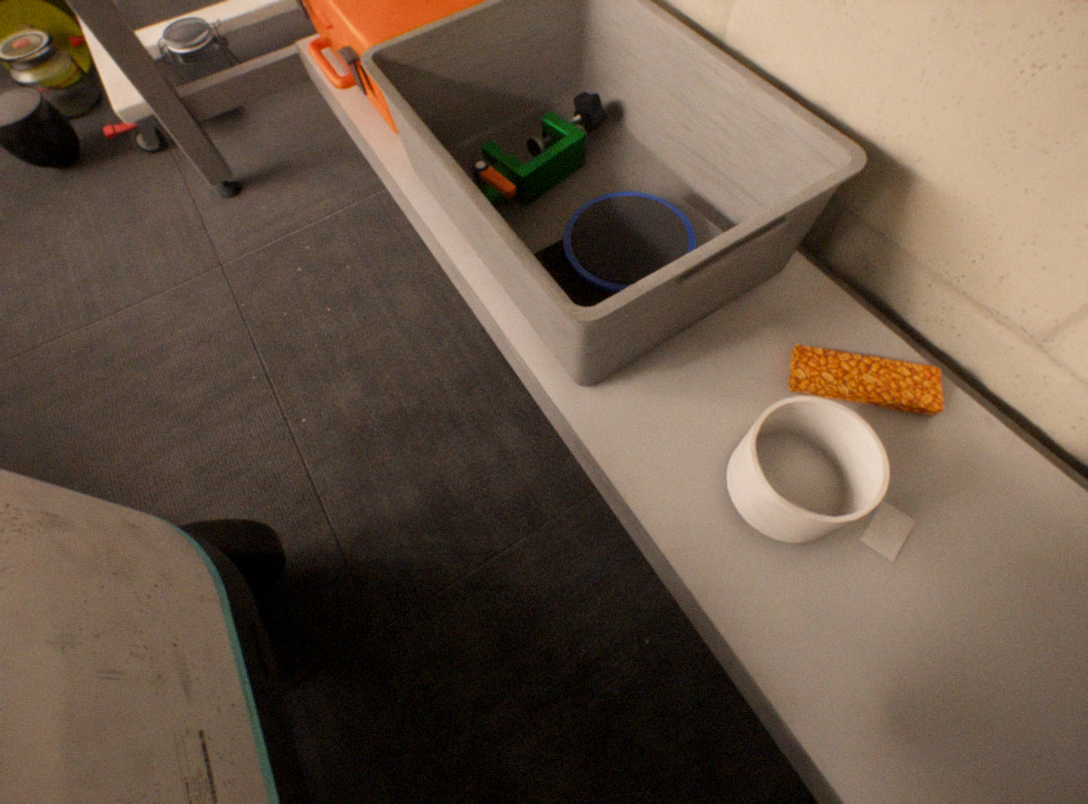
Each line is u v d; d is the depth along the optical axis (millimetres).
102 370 725
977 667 356
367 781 491
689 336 489
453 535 593
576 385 472
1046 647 360
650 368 476
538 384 478
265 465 645
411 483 625
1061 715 342
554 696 514
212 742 273
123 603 264
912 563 388
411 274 774
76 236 849
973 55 371
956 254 446
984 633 365
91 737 215
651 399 461
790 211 384
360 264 789
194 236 836
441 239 563
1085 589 375
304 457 648
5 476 264
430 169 519
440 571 576
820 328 486
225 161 851
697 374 470
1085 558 384
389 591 569
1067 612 369
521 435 646
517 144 623
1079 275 382
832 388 441
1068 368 420
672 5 575
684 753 488
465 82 576
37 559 235
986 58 366
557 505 603
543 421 653
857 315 490
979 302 450
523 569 572
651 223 493
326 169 894
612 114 636
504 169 548
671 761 485
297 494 626
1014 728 340
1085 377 413
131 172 916
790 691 355
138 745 232
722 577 390
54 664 216
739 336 486
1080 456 445
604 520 592
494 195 546
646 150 605
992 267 428
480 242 497
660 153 596
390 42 512
